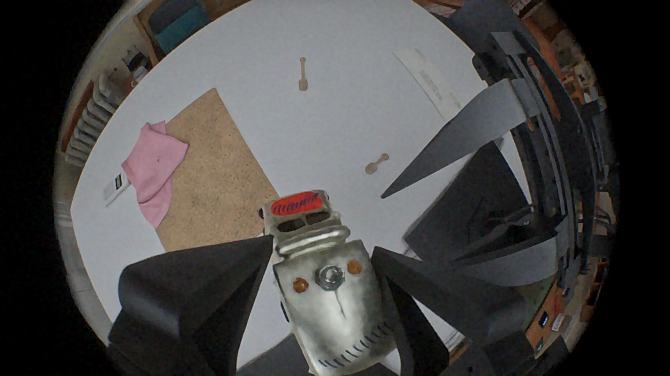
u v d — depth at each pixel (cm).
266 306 41.1
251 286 7.7
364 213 46.1
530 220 9.1
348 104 48.7
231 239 41.8
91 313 27.1
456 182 45.9
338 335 8.0
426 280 6.4
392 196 47.3
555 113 183.9
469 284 5.6
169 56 44.7
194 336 5.1
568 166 6.9
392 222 46.6
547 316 53.3
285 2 51.6
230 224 42.1
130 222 38.2
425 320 7.4
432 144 8.1
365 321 8.5
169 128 42.4
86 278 38.3
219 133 44.0
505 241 9.5
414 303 8.2
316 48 50.0
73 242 39.0
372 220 46.1
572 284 59.0
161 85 43.5
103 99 48.6
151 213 39.3
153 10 44.5
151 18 43.5
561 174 6.5
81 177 34.7
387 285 9.0
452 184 45.9
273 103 46.6
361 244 10.2
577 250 6.4
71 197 45.9
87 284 36.7
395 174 48.0
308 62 49.1
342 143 47.3
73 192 49.5
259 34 48.8
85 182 35.2
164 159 40.1
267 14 50.1
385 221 46.4
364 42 52.1
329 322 8.2
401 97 50.8
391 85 51.0
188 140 42.9
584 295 44.3
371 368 38.2
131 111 41.2
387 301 8.7
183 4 54.0
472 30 92.4
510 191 48.2
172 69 44.4
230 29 48.1
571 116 5.3
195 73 45.2
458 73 55.3
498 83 6.4
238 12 49.3
